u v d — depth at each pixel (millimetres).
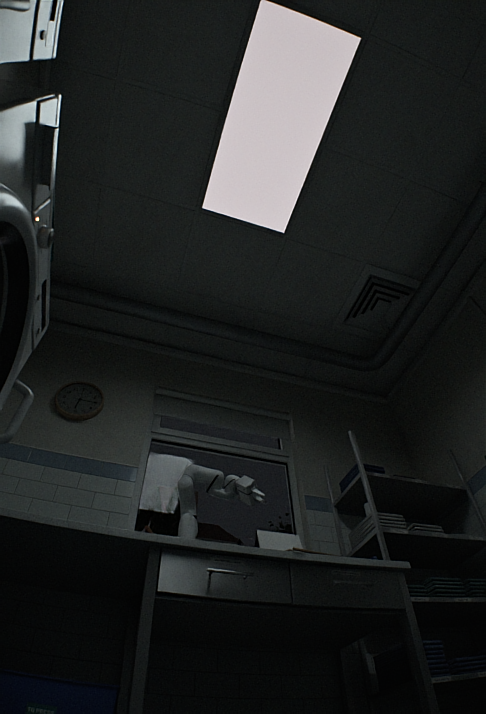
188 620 1408
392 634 1954
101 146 2228
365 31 1881
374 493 2373
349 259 2720
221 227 2562
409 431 3164
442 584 1886
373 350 3237
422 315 3025
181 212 2494
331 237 2618
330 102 2095
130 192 2409
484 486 2321
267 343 2910
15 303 755
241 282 2819
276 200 2445
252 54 1942
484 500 2293
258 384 3179
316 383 3370
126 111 2114
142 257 2684
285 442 2876
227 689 1568
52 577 1568
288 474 2695
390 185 2401
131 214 2494
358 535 2194
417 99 2085
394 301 2951
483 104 2085
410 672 1529
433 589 1864
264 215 2504
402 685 1495
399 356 3283
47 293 1017
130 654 1518
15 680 1018
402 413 3308
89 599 1683
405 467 2968
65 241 2594
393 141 2235
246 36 1886
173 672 1562
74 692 1046
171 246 2638
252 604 1327
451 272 2789
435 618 1918
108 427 2428
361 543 2078
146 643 1122
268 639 1596
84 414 2388
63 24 1817
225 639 1584
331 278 2811
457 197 2450
